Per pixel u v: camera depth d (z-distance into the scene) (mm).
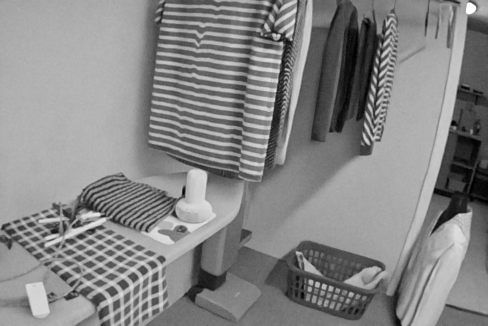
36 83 891
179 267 1891
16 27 773
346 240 2299
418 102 1935
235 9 1047
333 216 2307
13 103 837
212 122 1169
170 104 1235
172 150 1267
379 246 2206
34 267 664
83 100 1073
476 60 4219
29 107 891
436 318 1746
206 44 1115
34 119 918
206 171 1418
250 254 2551
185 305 1919
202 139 1196
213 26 1092
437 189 4380
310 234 2403
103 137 1197
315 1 2070
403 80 1948
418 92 1923
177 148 1255
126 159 1334
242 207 1894
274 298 2098
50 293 608
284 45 1090
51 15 863
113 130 1233
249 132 1108
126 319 708
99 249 794
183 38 1157
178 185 1245
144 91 1326
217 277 1946
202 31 1111
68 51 962
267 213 2514
